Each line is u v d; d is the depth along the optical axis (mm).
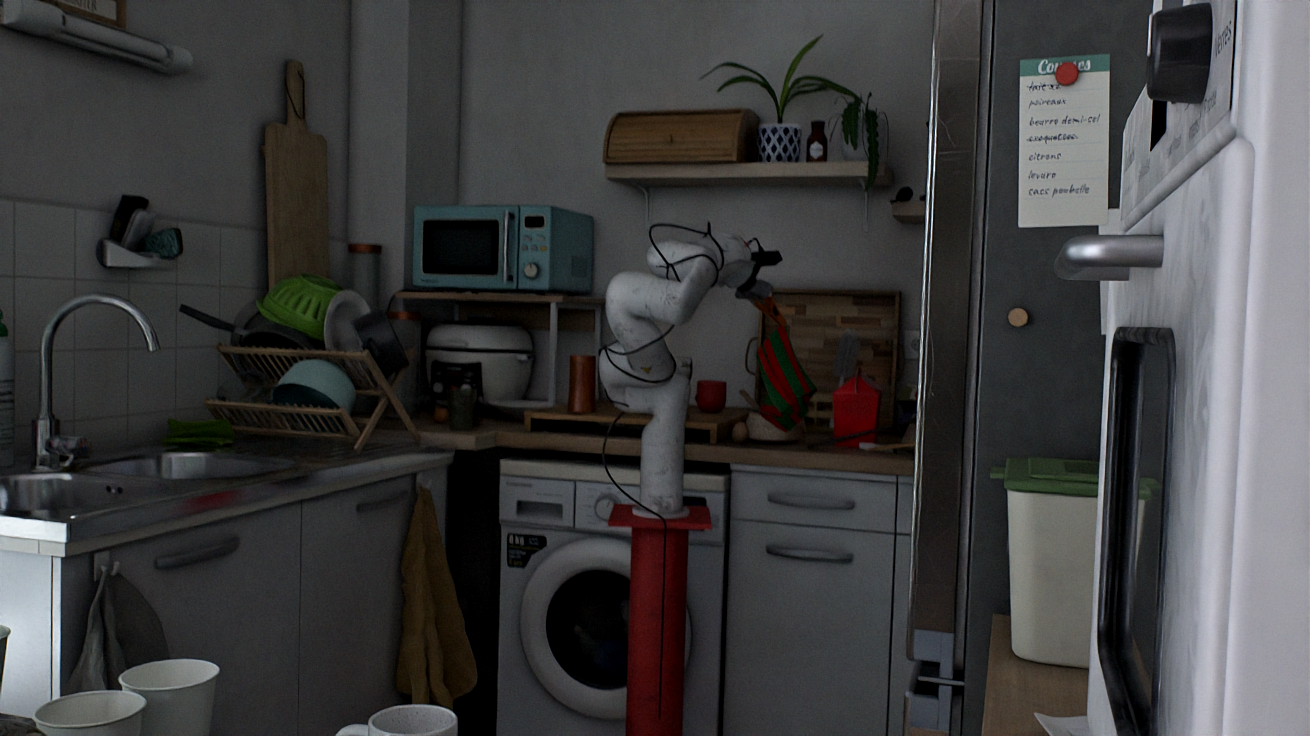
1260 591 304
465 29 3567
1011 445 1291
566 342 3497
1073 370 1267
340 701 2393
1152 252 431
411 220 3322
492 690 3601
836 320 3213
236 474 2467
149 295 2594
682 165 3125
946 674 1324
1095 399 1261
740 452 2680
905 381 3175
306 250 3079
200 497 1920
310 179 3097
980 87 1299
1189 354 353
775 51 3257
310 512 2260
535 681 2867
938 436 1317
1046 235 1271
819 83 3220
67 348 2377
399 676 2594
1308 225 297
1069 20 1255
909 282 3161
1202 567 314
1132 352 622
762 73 3272
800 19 3231
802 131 3241
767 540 2683
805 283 3254
